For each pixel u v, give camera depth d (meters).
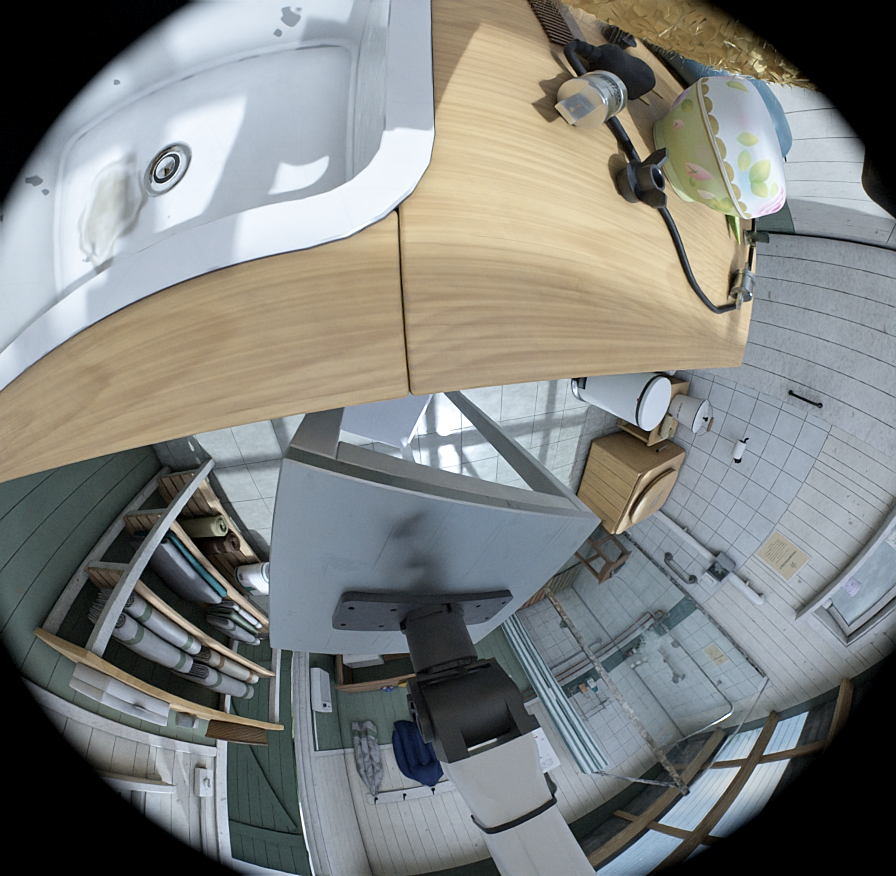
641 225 0.106
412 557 0.180
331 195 0.064
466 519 0.178
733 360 0.225
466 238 0.089
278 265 0.072
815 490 0.447
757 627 0.578
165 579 0.503
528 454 0.394
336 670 1.750
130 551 0.433
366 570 0.173
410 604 0.196
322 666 1.579
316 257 0.076
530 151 0.075
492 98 0.058
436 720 0.099
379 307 0.092
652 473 1.147
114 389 0.058
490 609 0.253
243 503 0.950
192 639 0.398
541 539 0.228
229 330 0.075
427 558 0.186
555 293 0.112
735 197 0.059
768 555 0.656
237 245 0.060
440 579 0.206
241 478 0.903
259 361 0.085
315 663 1.495
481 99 0.057
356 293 0.087
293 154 0.126
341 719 1.278
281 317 0.081
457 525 0.178
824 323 0.245
